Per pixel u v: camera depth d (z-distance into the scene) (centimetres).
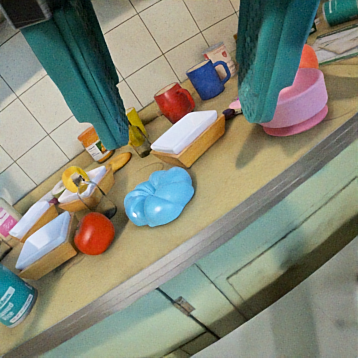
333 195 35.3
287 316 24.3
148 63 75.4
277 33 7.2
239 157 36.4
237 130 43.5
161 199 32.2
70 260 39.2
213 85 63.9
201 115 46.0
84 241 32.6
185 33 74.7
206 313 36.3
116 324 32.1
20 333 30.2
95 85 8.2
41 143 75.3
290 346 21.7
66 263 39.1
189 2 71.1
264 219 31.9
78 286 32.3
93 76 7.9
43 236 43.9
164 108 60.4
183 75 79.8
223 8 74.4
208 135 42.0
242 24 9.0
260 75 8.8
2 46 61.6
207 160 40.9
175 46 75.5
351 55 41.7
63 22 6.0
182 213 33.3
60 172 79.2
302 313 23.6
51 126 74.4
